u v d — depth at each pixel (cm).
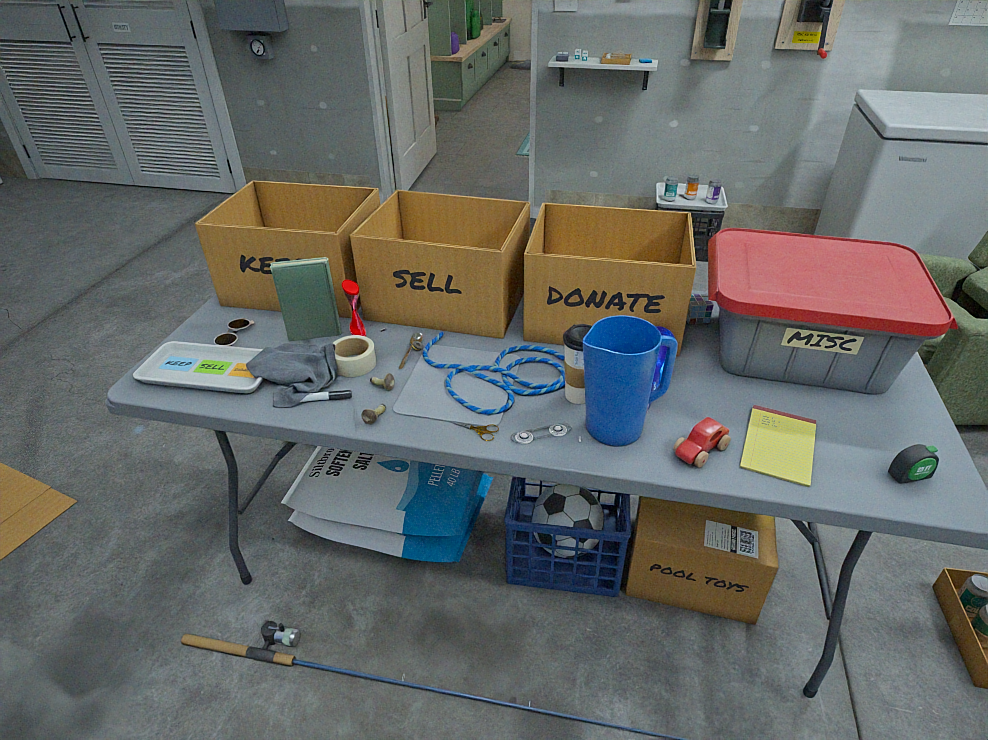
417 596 186.8
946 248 285.5
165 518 210.9
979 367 217.7
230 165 418.4
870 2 297.2
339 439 134.2
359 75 367.8
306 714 160.4
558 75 344.8
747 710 160.2
